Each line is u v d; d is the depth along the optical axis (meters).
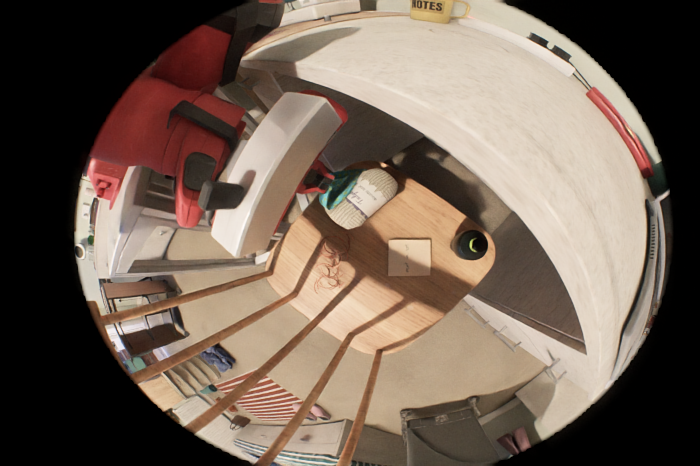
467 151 0.064
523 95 0.055
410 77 0.058
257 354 0.738
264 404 0.652
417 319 0.310
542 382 0.459
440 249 0.325
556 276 0.233
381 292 0.321
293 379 0.704
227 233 0.065
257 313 0.225
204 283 0.817
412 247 0.319
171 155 0.059
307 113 0.052
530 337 0.227
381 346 0.305
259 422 0.588
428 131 0.071
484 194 0.787
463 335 0.701
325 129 0.067
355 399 0.666
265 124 0.054
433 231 0.330
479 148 0.057
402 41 0.069
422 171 0.819
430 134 0.072
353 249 0.335
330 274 0.331
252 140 0.056
